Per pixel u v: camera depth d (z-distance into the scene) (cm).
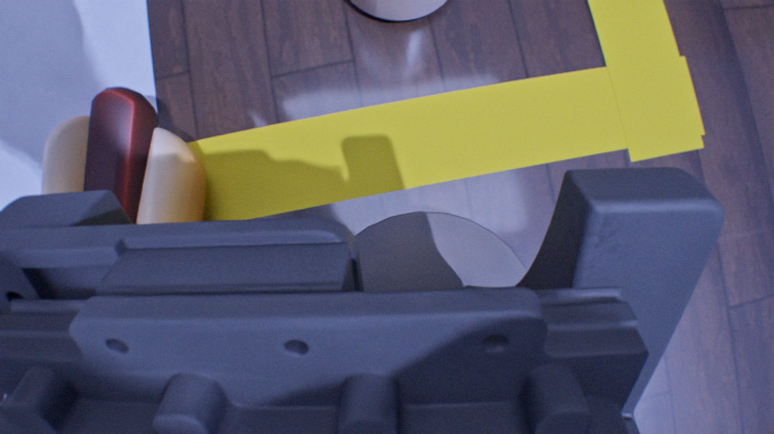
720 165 19.9
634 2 20.3
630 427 8.2
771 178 19.9
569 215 6.4
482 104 19.9
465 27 20.1
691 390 19.3
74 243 5.4
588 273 6.3
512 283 17.8
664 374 19.3
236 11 20.0
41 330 5.1
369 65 20.0
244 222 5.6
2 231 5.7
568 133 19.9
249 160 19.6
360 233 17.9
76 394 5.1
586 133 19.9
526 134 19.9
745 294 19.6
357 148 19.7
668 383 19.3
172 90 19.8
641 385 7.9
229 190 19.6
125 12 19.9
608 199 5.7
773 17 20.4
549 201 19.7
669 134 19.9
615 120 19.9
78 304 5.5
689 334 19.5
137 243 5.5
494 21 20.2
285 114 19.8
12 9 19.9
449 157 19.7
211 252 5.3
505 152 19.8
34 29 19.8
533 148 19.8
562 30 20.2
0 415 5.1
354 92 19.9
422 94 19.9
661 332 7.0
